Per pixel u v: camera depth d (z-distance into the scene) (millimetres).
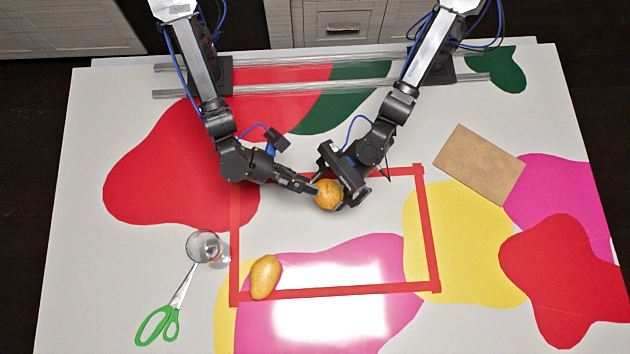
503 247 1032
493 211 1061
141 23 1760
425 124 1137
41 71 2056
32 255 1771
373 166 864
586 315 982
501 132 1131
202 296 990
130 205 1060
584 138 1960
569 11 2192
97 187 1074
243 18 1761
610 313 984
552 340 964
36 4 1630
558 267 1017
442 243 1034
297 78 1180
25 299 1714
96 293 991
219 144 814
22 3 1622
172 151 1107
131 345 955
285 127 1132
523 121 1142
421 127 1134
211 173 1088
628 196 1871
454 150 1109
